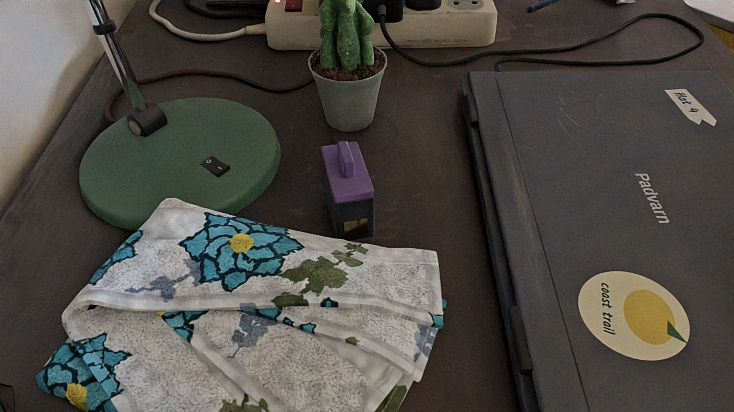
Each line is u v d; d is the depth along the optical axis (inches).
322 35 17.02
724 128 17.21
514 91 18.74
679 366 11.49
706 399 10.98
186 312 12.66
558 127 17.30
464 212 16.04
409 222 15.77
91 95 20.45
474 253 14.94
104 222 15.85
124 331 12.49
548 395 11.06
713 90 18.71
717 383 11.22
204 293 12.71
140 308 12.49
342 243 14.41
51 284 14.29
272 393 11.25
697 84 18.97
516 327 12.22
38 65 19.42
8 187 17.68
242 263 13.16
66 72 21.25
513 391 12.14
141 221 15.08
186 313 12.64
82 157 17.92
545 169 15.90
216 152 16.62
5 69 17.63
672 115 17.71
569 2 25.64
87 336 12.37
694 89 18.76
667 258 13.54
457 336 13.13
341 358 11.74
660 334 12.02
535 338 11.98
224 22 24.46
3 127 17.48
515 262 13.48
